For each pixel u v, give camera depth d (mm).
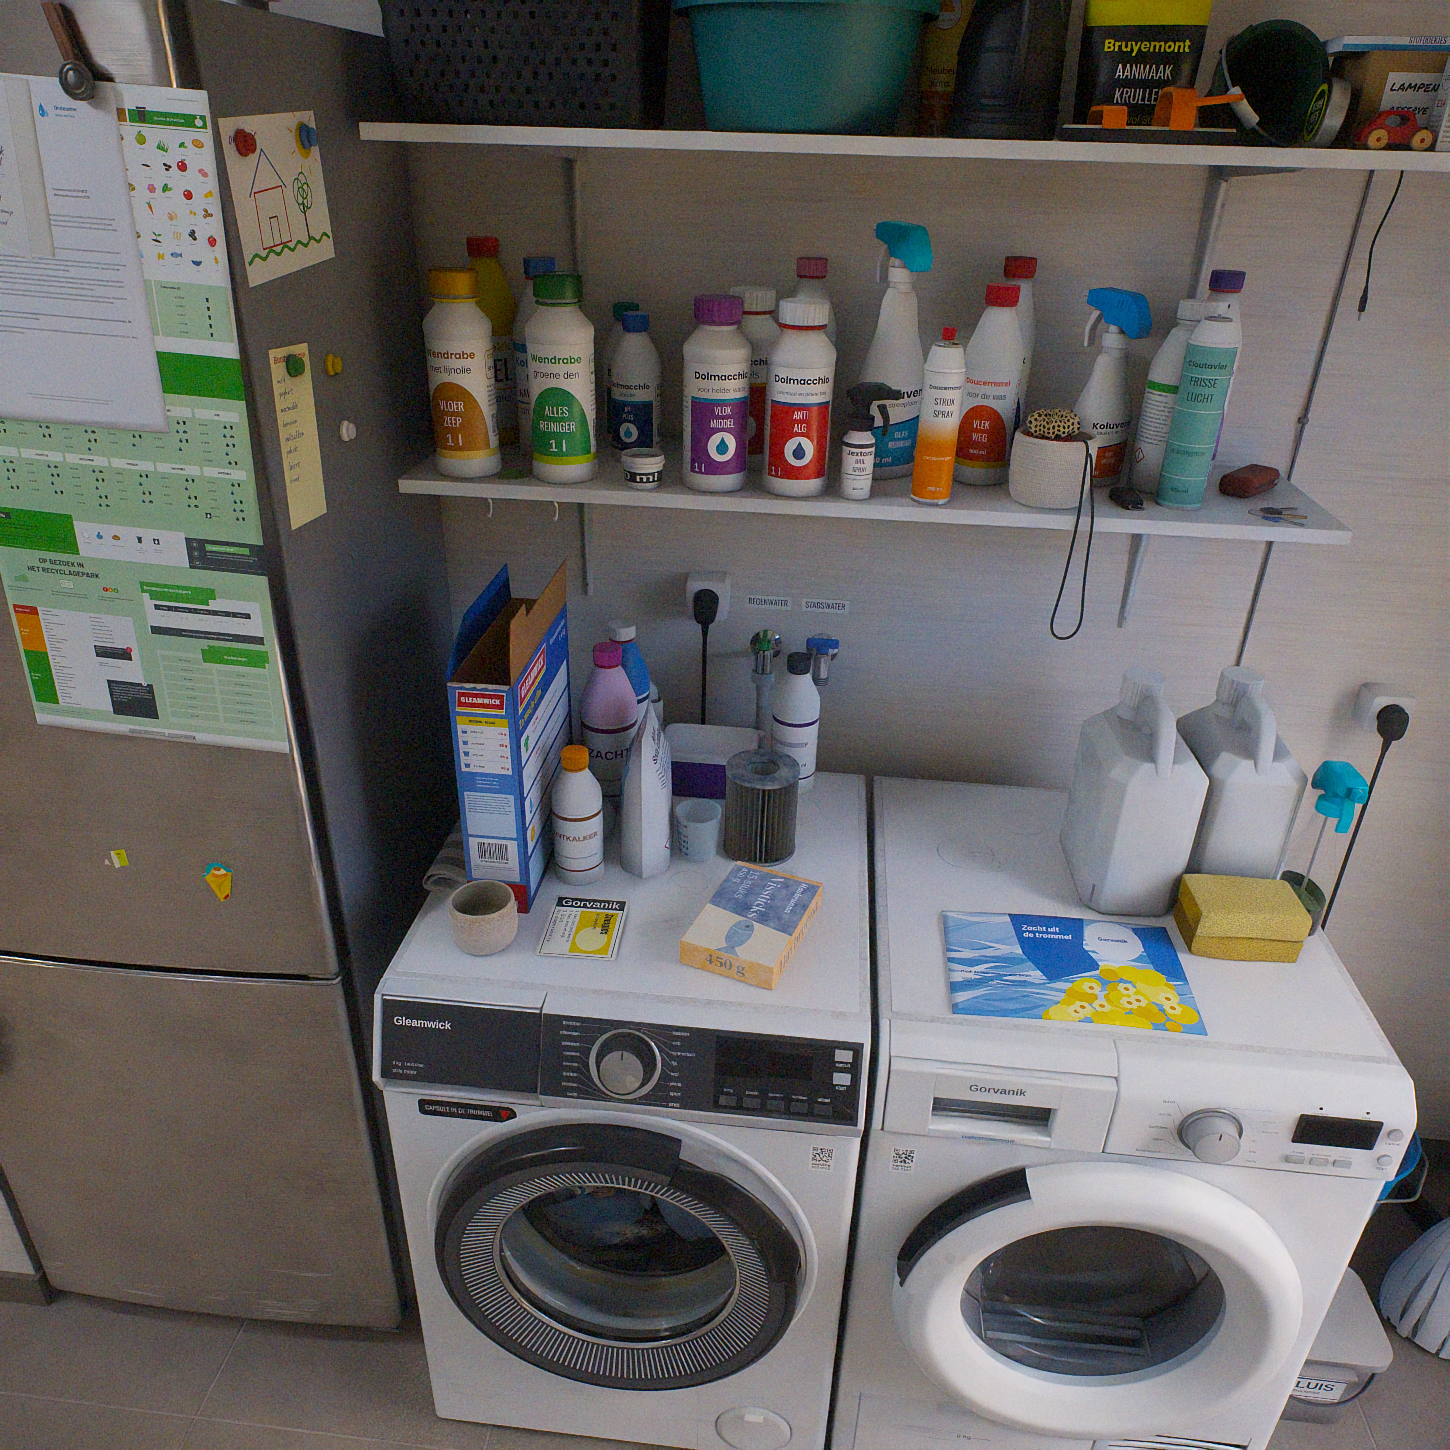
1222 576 1687
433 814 1758
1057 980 1371
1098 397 1432
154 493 1121
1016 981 1367
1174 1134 1270
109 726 1260
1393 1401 1775
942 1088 1273
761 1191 1383
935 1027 1298
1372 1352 1640
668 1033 1301
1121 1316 1539
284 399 1187
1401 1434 1730
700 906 1489
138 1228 1702
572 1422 1663
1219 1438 1529
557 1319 1514
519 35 1206
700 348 1336
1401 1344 1861
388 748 1551
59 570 1172
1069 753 1855
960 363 1318
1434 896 1910
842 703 1855
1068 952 1419
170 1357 1789
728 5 1160
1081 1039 1286
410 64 1230
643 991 1338
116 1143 1612
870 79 1193
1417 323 1498
